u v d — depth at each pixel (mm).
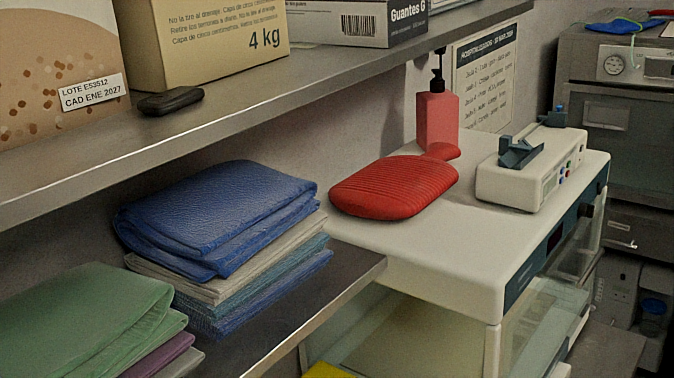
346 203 1056
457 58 1592
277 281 808
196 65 683
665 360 2432
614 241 2079
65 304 666
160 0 626
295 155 1144
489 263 902
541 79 2192
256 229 750
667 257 2026
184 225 737
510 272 883
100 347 596
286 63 777
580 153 1176
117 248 863
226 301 721
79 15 552
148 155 517
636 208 2073
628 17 2184
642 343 1375
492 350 899
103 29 576
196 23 666
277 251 769
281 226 775
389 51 801
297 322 770
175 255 731
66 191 462
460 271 890
